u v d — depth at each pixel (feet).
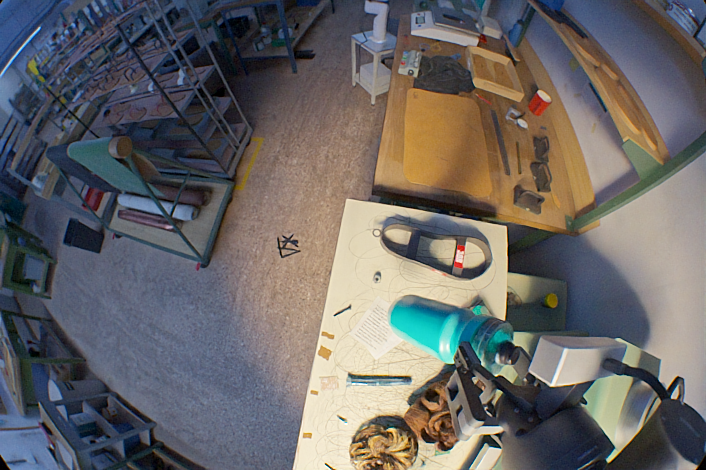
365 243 1.766
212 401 3.941
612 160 1.632
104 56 4.686
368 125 6.148
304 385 4.149
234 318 4.586
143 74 2.275
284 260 4.994
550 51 2.510
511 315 2.094
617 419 0.485
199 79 3.233
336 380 1.447
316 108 6.406
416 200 2.297
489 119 2.603
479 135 2.489
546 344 0.339
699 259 0.489
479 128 2.527
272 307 4.672
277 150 5.933
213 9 4.915
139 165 2.986
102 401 3.230
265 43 6.526
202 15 4.665
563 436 0.234
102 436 2.192
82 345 4.027
